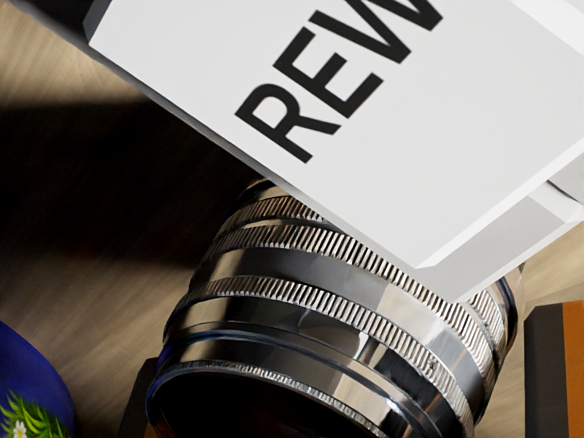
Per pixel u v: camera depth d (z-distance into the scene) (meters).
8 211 0.242
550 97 0.082
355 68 0.087
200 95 0.096
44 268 0.254
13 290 0.267
